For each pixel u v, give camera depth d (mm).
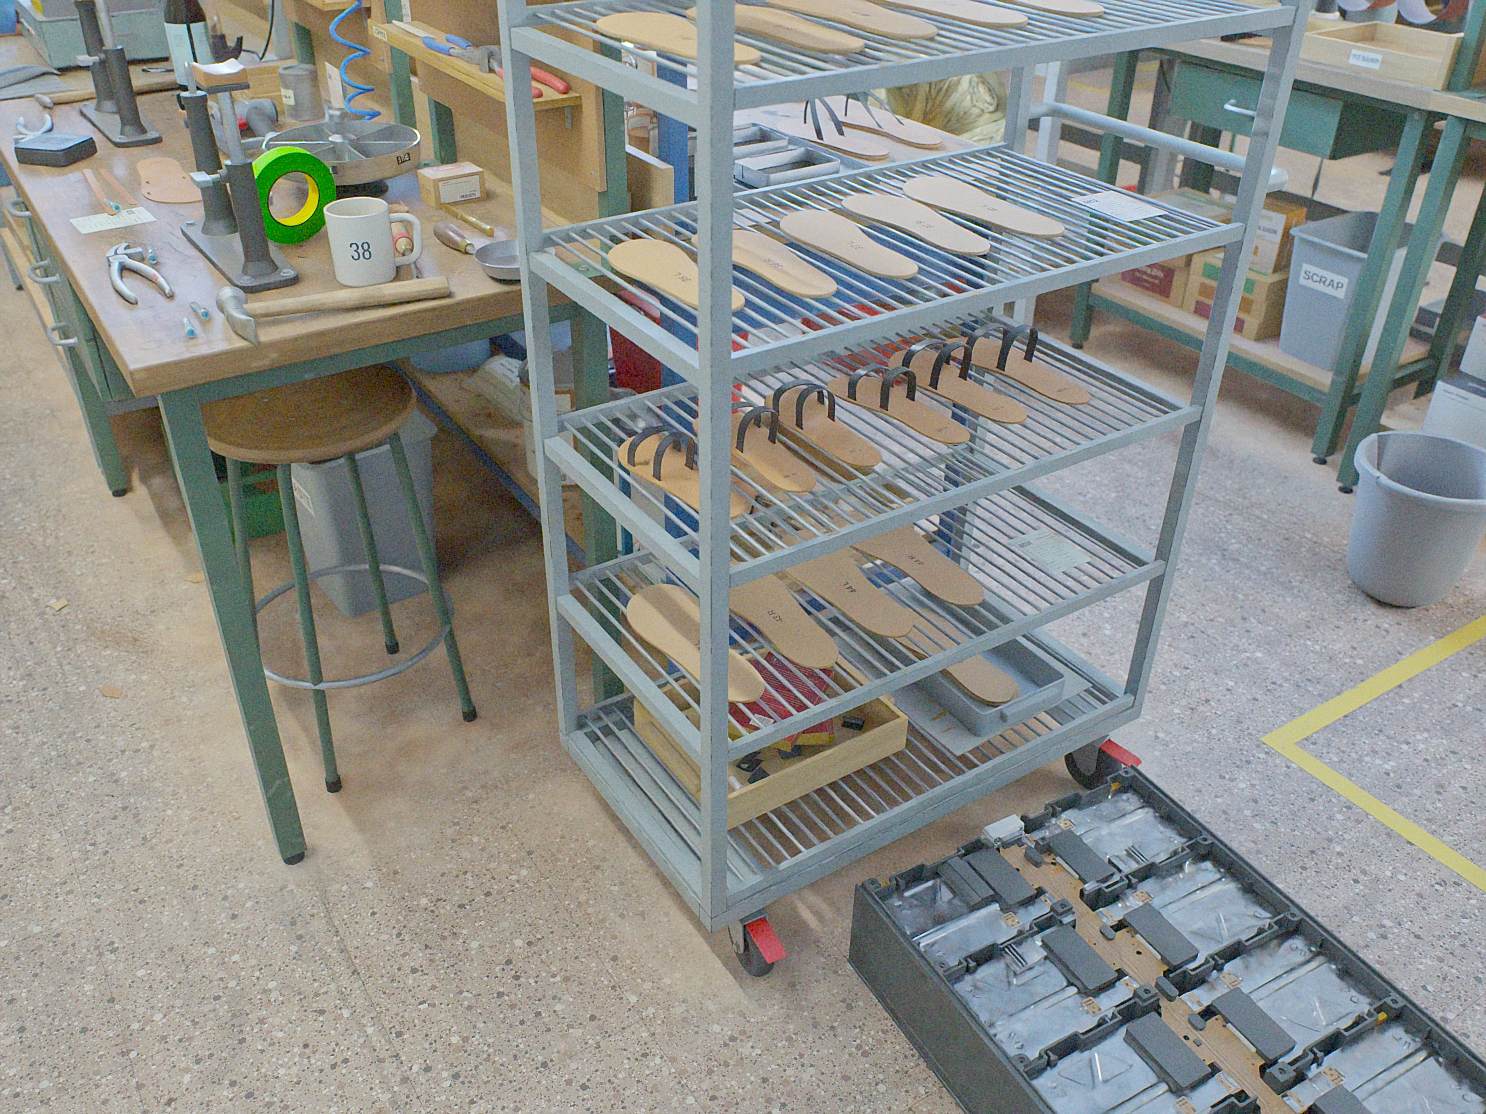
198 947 1832
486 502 2886
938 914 1719
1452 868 1980
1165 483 2987
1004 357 1838
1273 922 1696
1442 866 1985
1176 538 1877
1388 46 2828
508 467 2617
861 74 1184
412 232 1853
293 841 1939
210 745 2193
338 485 2333
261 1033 1713
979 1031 1541
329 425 1859
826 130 2161
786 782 1811
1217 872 1787
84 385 2732
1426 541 2425
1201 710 2296
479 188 1966
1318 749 2211
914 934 1690
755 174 1885
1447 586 2503
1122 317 3453
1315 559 2718
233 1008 1746
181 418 1541
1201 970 1628
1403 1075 1520
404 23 1980
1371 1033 1569
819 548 1460
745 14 1402
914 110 3230
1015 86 1875
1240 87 2950
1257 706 2307
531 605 2550
